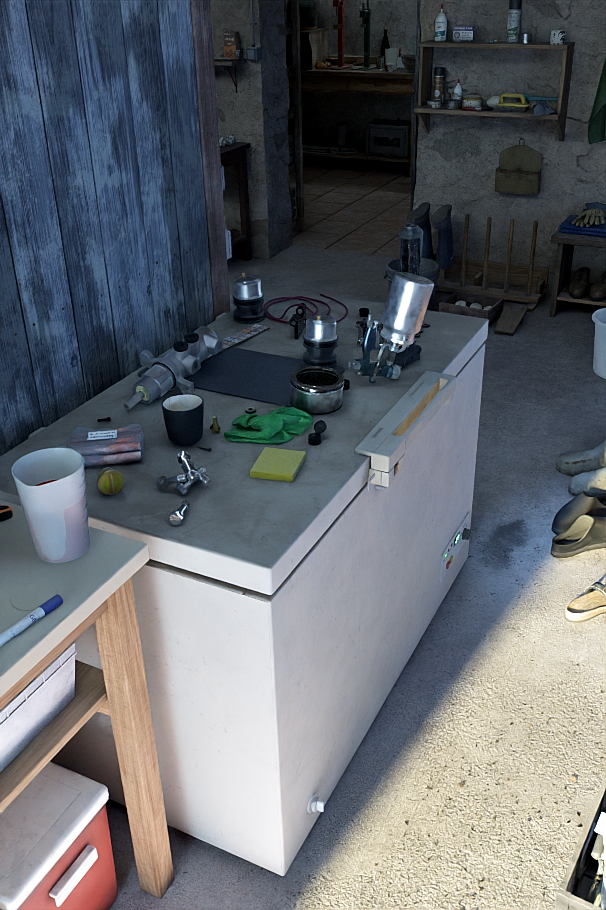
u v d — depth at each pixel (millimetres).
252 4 5206
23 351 2044
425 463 2285
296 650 1747
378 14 8008
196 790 1957
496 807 2136
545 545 3055
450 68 4888
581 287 4784
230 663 1711
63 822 1740
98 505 1740
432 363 2289
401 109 8291
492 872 1987
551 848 2036
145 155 2297
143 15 2181
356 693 2155
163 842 1904
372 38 8129
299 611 1720
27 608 1408
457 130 5014
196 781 1942
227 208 5924
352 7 8085
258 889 1965
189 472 1752
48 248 2050
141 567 1704
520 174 4891
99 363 2299
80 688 1708
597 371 4213
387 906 1923
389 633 2305
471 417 2616
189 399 1956
